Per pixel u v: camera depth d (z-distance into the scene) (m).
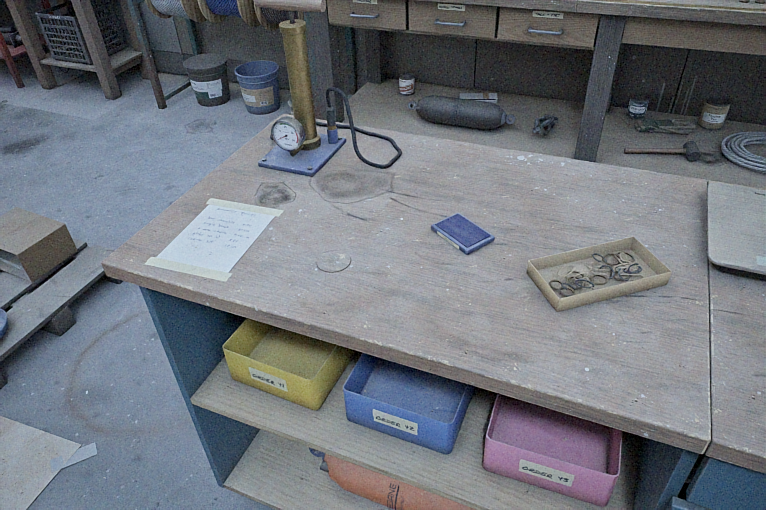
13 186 3.055
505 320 0.897
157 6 3.378
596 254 0.975
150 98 3.884
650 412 0.756
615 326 0.877
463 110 2.834
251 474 1.589
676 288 0.936
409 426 1.184
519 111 3.052
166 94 3.748
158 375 2.007
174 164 3.166
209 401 1.331
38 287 2.403
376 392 1.325
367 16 2.544
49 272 2.314
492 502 1.115
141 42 3.476
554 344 0.854
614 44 2.253
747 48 2.096
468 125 2.870
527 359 0.834
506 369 0.822
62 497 1.668
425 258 1.023
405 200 1.169
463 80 3.342
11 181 3.097
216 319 1.370
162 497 1.655
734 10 2.004
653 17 2.112
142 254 1.067
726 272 0.952
